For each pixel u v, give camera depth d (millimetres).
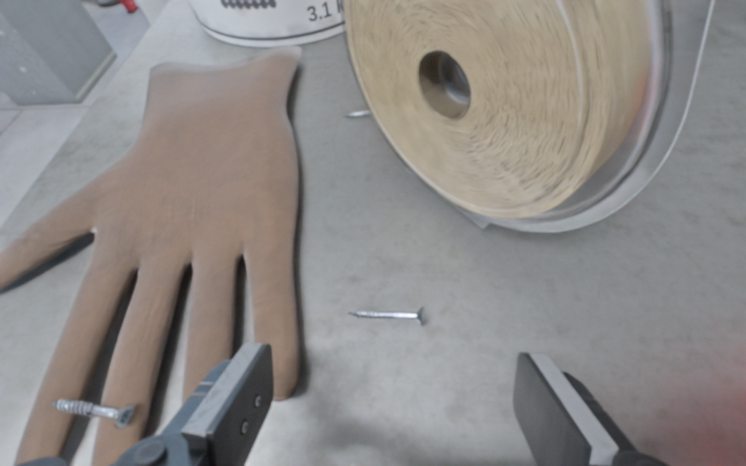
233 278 159
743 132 195
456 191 160
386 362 142
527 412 100
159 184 187
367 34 143
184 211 179
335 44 273
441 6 108
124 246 169
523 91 103
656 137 198
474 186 148
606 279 155
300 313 156
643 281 153
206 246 167
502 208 142
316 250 173
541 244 166
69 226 177
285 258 160
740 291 148
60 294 170
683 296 148
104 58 1851
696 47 240
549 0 84
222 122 202
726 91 214
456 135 138
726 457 118
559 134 103
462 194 158
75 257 181
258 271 156
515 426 127
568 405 83
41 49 1535
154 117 211
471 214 160
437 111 138
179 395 141
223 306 148
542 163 113
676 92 217
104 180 190
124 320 150
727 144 191
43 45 1543
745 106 206
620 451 76
